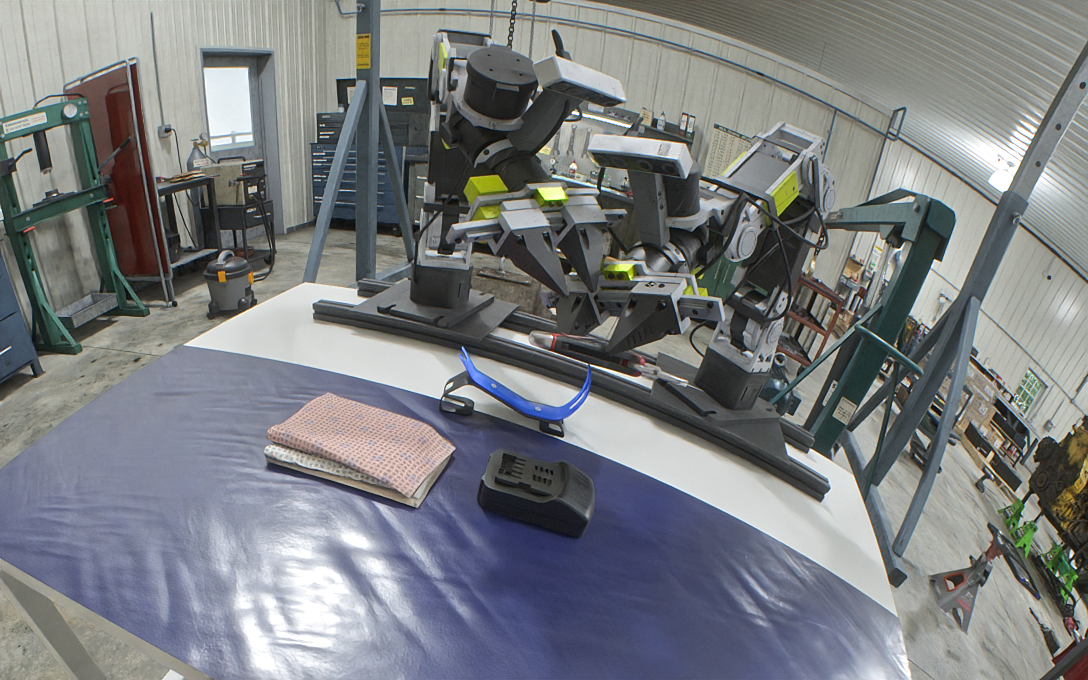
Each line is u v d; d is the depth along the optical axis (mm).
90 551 465
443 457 518
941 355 935
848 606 438
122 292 2850
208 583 438
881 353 786
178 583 439
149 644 415
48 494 519
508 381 648
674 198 280
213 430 572
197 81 2295
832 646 407
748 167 280
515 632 410
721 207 279
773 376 1698
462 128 305
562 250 358
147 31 1618
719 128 1997
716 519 501
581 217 322
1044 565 2006
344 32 2572
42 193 2144
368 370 655
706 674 389
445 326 668
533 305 1985
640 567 453
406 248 2543
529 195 313
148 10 1447
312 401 566
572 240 340
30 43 1146
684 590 439
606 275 350
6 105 1426
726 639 409
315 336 727
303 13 2254
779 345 2849
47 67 1394
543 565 451
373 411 543
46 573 451
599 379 623
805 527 510
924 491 1155
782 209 288
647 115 2212
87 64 1573
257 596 430
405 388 626
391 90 3045
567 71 190
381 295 753
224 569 447
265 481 514
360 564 449
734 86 1556
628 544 470
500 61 215
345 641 405
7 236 2015
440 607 423
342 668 392
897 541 1310
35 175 2003
